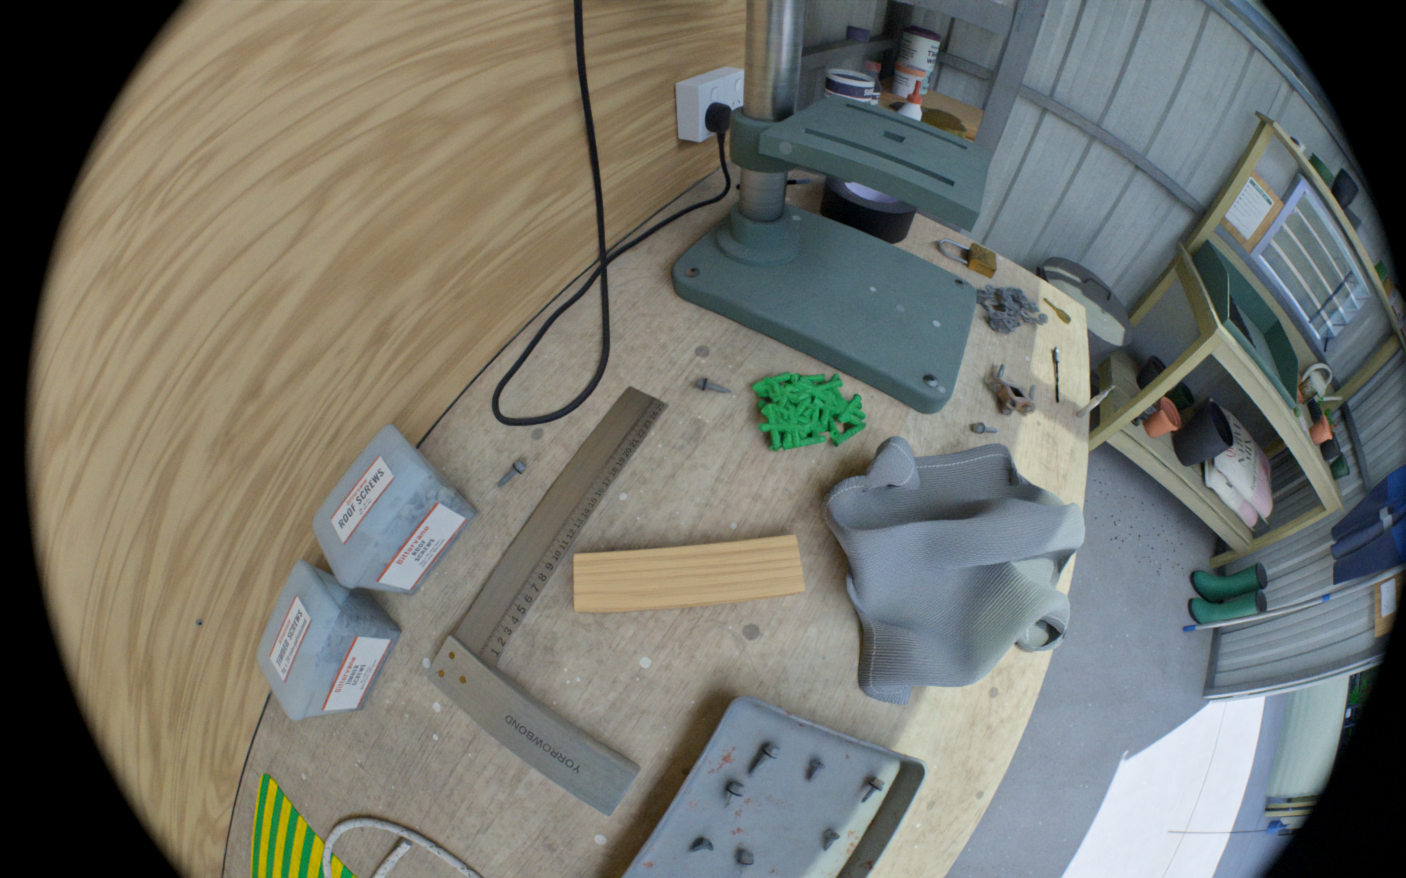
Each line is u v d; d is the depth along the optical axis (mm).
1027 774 808
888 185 228
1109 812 648
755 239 390
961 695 246
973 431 351
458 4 139
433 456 336
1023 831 704
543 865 182
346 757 197
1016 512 239
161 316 78
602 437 341
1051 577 281
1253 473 762
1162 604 1008
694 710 250
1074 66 643
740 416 356
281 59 69
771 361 383
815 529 311
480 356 368
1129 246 984
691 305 416
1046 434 351
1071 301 454
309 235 161
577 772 210
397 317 261
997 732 229
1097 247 1091
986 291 423
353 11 85
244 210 107
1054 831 674
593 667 262
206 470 137
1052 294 456
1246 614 670
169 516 106
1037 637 256
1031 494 282
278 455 198
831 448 342
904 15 810
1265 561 722
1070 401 371
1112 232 1002
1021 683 245
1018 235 1299
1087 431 353
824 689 256
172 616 103
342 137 143
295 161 123
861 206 434
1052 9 524
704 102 389
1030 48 263
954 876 665
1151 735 759
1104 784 717
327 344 212
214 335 121
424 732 224
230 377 142
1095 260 1135
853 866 182
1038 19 222
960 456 324
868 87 494
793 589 272
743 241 398
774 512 317
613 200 417
